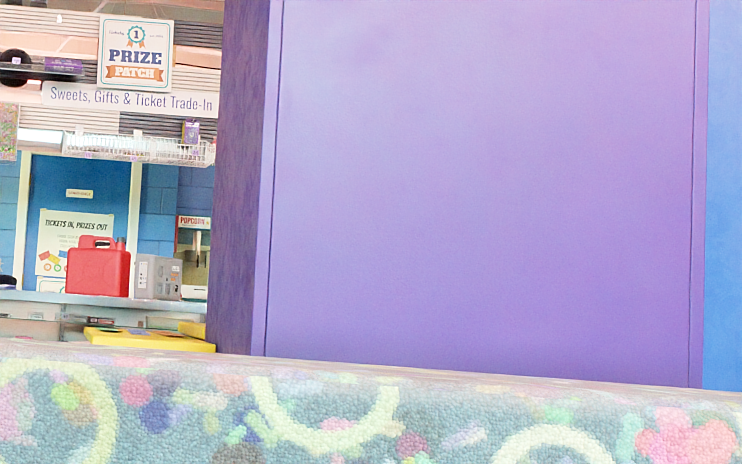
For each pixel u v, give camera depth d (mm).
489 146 1073
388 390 823
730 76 1183
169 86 5771
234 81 1291
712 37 1187
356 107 1080
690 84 1073
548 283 1060
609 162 1069
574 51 1079
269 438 816
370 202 1071
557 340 1055
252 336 1063
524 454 810
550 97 1076
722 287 1163
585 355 1053
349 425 816
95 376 826
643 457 808
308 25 1089
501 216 1067
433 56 1083
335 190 1073
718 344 1158
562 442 810
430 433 814
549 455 810
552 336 1055
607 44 1079
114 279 4886
